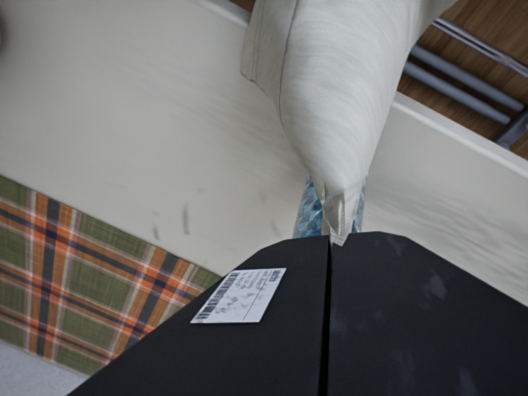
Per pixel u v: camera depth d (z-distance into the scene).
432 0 0.267
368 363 0.051
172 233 0.356
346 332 0.058
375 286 0.069
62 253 0.414
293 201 0.300
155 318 0.456
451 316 0.058
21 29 0.260
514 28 0.868
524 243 0.277
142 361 0.059
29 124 0.312
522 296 0.309
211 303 0.073
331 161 0.105
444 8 0.309
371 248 0.085
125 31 0.244
